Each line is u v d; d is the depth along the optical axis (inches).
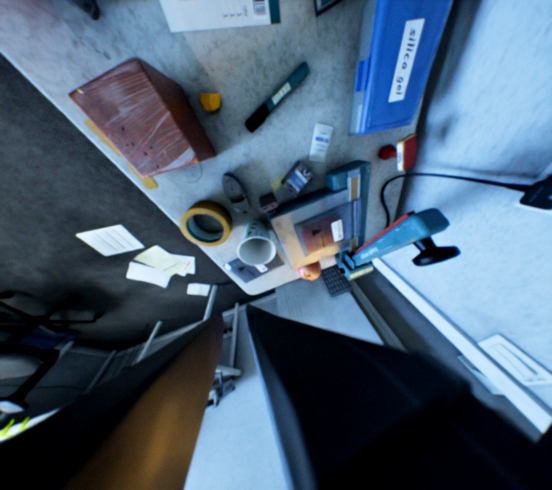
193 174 10.61
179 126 6.41
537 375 11.13
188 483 36.96
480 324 14.08
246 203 11.88
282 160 11.28
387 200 15.94
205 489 35.46
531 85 7.31
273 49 7.83
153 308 60.52
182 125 6.69
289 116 9.72
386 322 49.06
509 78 7.81
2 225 32.40
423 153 13.21
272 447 37.00
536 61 6.97
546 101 7.10
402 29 7.12
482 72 8.55
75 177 30.01
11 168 27.31
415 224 6.69
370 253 11.61
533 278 9.68
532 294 10.00
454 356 38.69
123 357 72.93
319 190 12.76
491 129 9.02
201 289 59.46
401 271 22.39
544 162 7.75
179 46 7.16
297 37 7.75
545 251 8.81
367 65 7.88
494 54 7.96
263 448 37.34
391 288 56.77
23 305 46.37
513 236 9.83
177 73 7.65
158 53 7.15
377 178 14.00
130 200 34.63
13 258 37.12
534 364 11.06
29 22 6.04
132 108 5.85
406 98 8.91
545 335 10.15
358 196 12.13
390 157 11.92
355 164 11.25
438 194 13.30
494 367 13.69
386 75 8.05
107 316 57.66
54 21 6.14
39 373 39.52
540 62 6.90
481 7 7.81
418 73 8.29
